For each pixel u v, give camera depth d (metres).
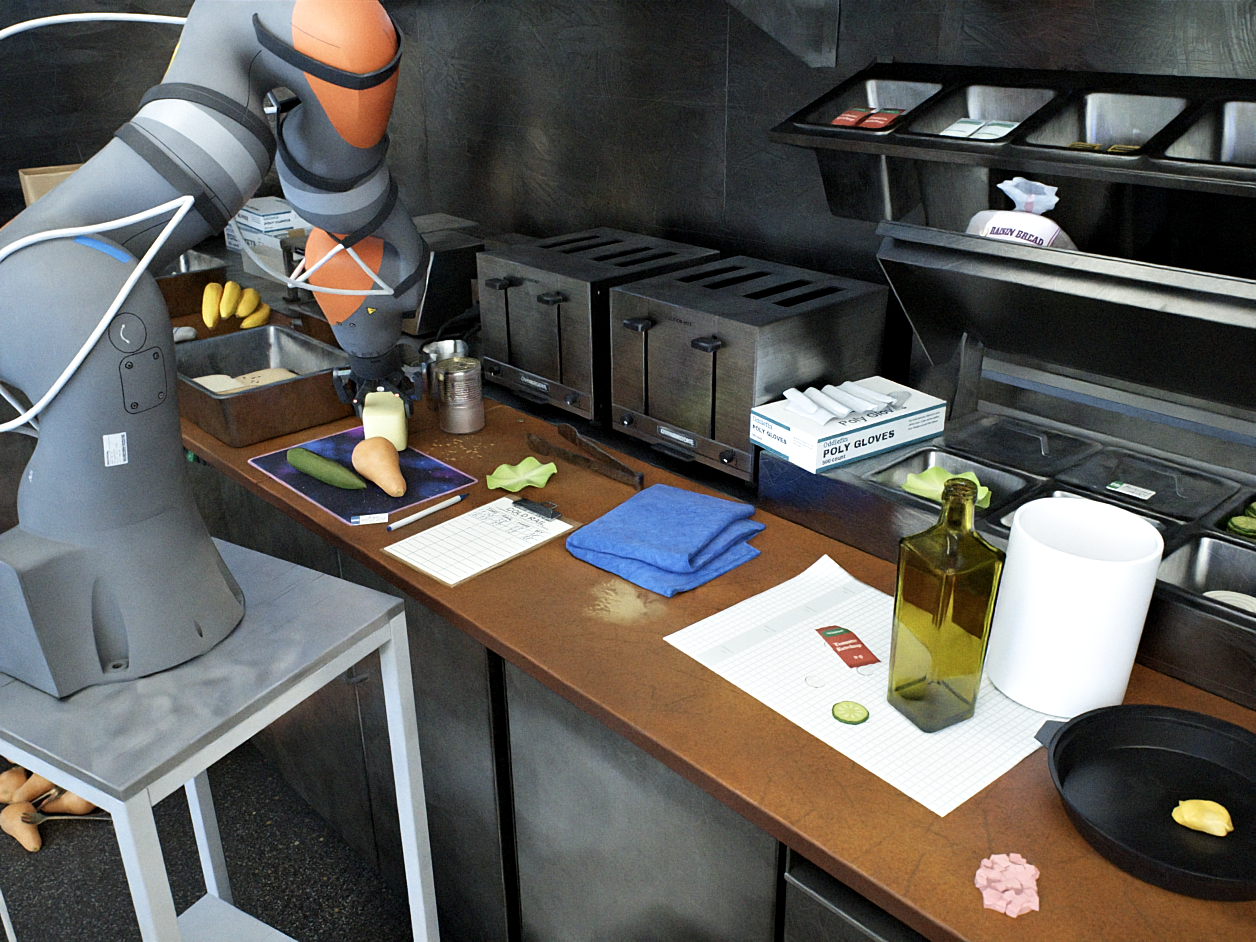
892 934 0.983
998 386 1.636
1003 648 1.143
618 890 1.296
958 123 1.462
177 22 1.267
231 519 1.912
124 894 2.111
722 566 1.409
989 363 1.631
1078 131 1.414
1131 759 1.056
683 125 2.011
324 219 1.411
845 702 1.144
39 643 1.111
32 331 1.030
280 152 1.361
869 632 1.272
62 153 2.958
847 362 1.678
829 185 1.595
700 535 1.433
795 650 1.241
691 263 1.889
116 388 1.065
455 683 1.455
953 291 1.429
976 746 1.082
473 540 1.486
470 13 2.366
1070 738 1.046
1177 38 1.371
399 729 1.360
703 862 1.152
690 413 1.660
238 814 2.308
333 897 2.095
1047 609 1.083
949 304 1.495
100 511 1.121
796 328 1.569
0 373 1.085
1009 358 1.610
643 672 1.208
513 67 2.313
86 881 2.144
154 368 1.091
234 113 1.154
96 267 1.054
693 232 2.068
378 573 1.459
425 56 2.528
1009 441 1.554
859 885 0.940
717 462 1.643
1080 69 1.468
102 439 1.084
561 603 1.343
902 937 0.978
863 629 1.278
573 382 1.849
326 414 1.890
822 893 1.031
